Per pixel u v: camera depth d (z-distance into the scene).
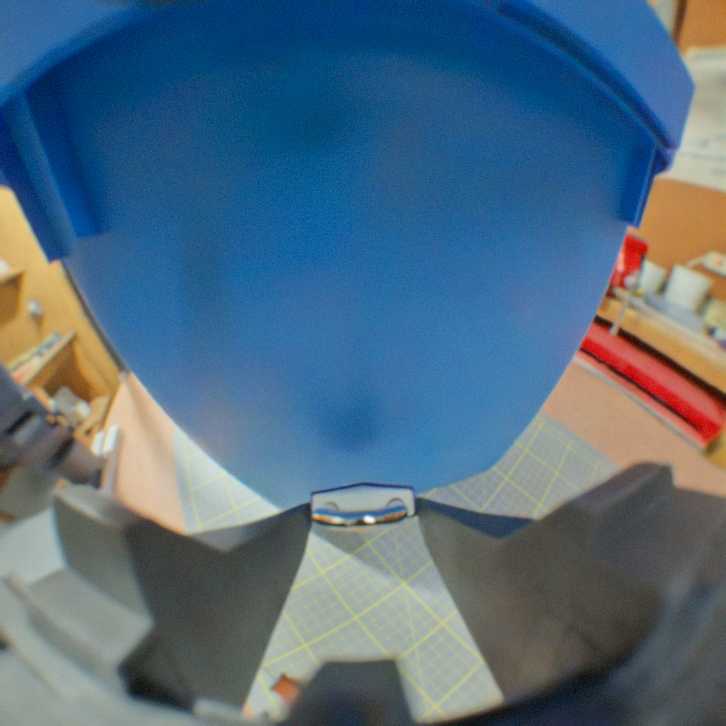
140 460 0.220
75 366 0.820
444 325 0.076
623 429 0.208
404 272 0.061
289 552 0.056
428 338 0.078
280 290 0.057
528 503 0.173
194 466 0.223
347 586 0.135
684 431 0.196
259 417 0.087
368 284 0.062
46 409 0.100
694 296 0.273
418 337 0.077
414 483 0.177
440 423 0.118
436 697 0.054
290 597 0.125
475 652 0.077
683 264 0.310
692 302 0.285
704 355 0.182
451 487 0.204
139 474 0.202
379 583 0.137
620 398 0.253
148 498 0.179
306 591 0.130
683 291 0.304
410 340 0.077
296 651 0.086
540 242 0.060
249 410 0.084
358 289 0.062
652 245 0.393
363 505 0.081
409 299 0.067
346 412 0.095
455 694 0.053
